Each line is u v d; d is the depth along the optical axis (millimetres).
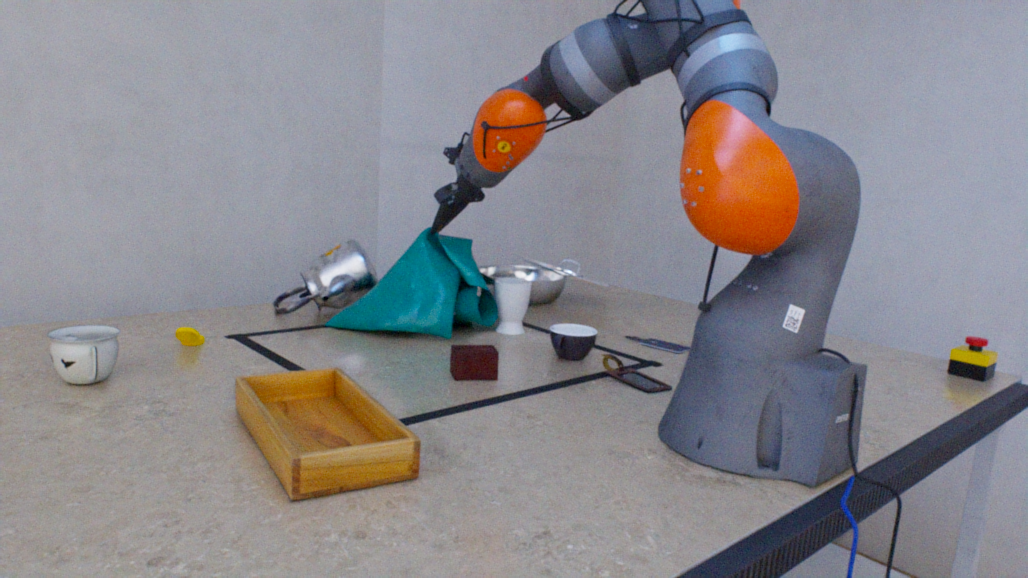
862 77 2157
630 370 1358
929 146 2040
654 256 2759
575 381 1289
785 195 890
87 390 1087
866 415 1209
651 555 730
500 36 2327
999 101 1910
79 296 1646
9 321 1563
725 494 879
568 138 2621
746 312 956
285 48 1863
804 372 924
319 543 712
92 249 1646
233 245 1864
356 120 2036
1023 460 1933
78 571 642
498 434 1021
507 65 2368
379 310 1498
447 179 2287
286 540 714
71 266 1624
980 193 1958
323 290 1639
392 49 2072
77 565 650
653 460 967
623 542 752
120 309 1709
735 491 889
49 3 1510
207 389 1125
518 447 980
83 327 1152
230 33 1765
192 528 724
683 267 2668
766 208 891
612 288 2274
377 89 2063
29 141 1529
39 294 1592
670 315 1919
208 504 774
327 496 808
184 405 1052
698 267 2621
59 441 904
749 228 907
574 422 1088
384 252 2177
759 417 938
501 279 1633
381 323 1486
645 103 2735
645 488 881
